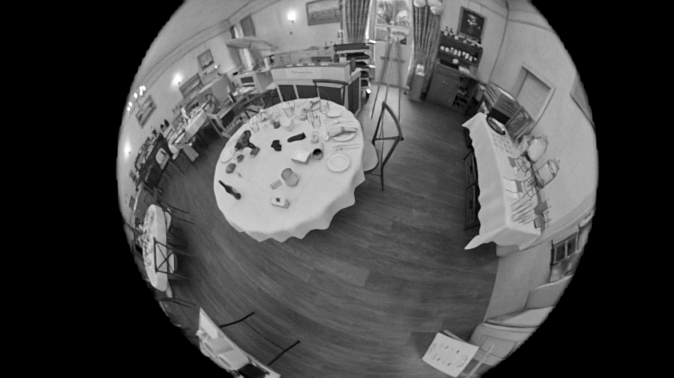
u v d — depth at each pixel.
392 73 1.581
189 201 1.464
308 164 0.962
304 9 2.073
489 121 1.327
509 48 1.013
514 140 1.112
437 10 1.132
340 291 1.079
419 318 0.858
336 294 1.059
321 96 1.830
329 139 1.090
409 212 1.530
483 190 1.119
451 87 2.307
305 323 0.840
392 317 0.901
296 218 0.756
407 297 1.018
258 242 1.300
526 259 0.886
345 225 1.463
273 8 1.975
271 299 0.950
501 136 1.195
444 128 2.344
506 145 1.114
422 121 2.425
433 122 2.426
